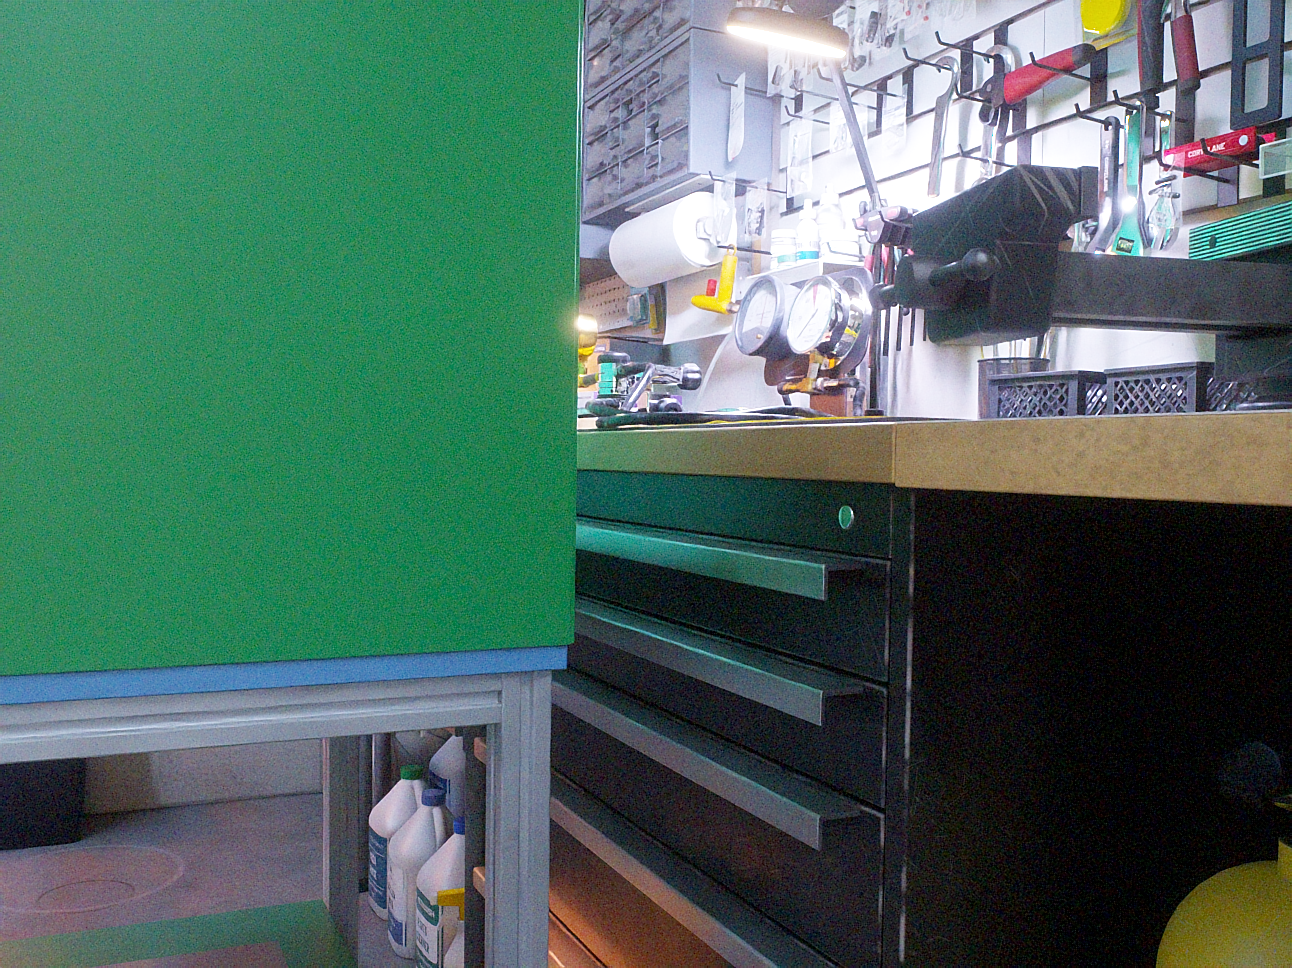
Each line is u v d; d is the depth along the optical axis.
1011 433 0.629
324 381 0.897
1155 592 0.849
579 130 0.986
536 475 0.973
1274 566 0.903
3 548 0.806
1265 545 0.898
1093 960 0.835
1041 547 0.801
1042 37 1.462
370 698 0.936
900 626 0.764
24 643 0.814
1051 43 1.448
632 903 1.145
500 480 0.960
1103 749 0.832
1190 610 0.865
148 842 2.671
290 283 0.884
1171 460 0.534
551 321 0.975
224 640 0.871
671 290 2.284
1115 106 1.373
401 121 0.916
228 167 0.862
